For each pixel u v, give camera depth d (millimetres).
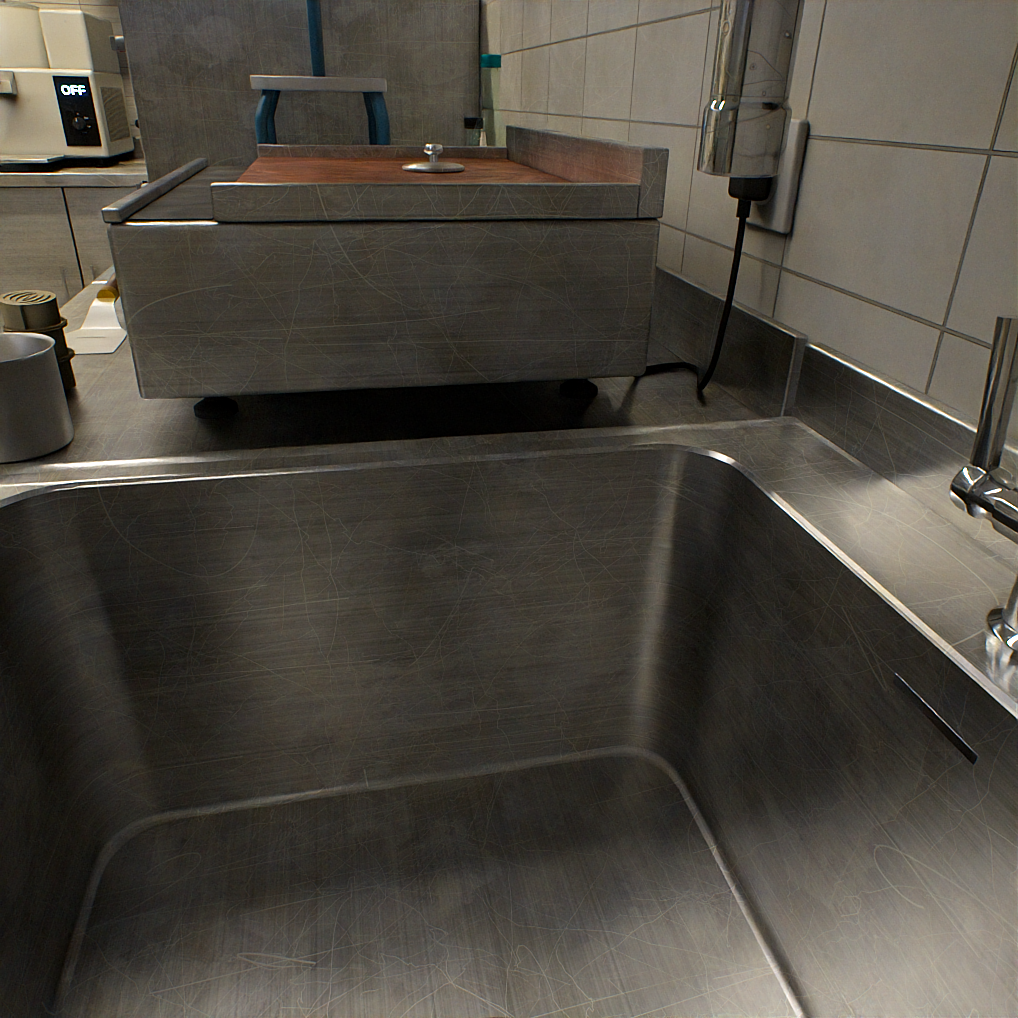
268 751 624
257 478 532
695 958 531
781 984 516
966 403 483
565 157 820
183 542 539
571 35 1166
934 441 488
